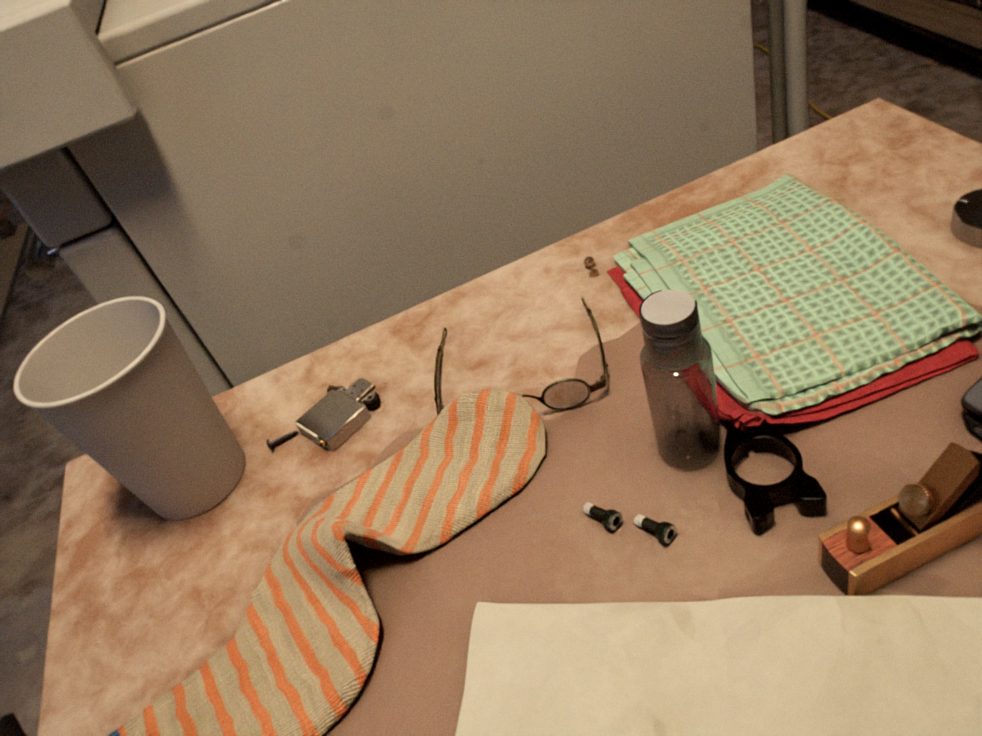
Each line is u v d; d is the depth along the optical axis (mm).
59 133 528
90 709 410
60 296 2322
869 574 335
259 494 491
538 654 360
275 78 575
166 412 440
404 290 717
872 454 396
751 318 466
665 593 371
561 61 636
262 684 384
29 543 1582
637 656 344
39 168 563
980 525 346
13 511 1667
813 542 370
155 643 429
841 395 420
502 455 449
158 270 633
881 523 357
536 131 665
